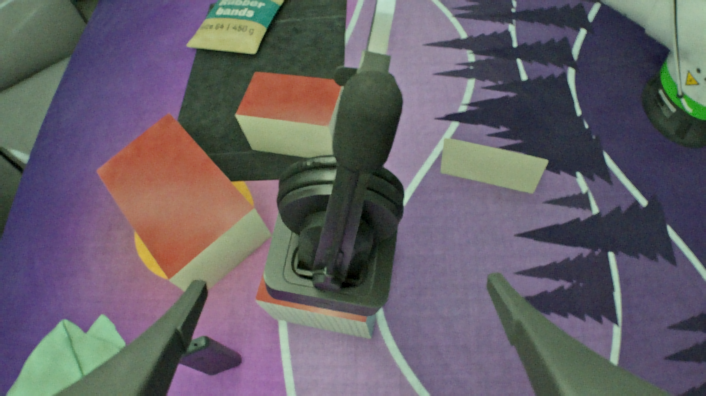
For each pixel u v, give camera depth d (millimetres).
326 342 602
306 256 269
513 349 571
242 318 628
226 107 802
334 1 904
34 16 1239
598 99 735
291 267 280
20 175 987
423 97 770
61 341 611
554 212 651
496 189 678
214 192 617
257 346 608
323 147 697
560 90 751
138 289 663
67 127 835
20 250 717
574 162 685
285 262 283
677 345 539
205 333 623
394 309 613
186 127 791
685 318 554
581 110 728
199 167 638
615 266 603
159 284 663
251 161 743
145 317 641
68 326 636
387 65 179
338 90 674
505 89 762
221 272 646
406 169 709
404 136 737
